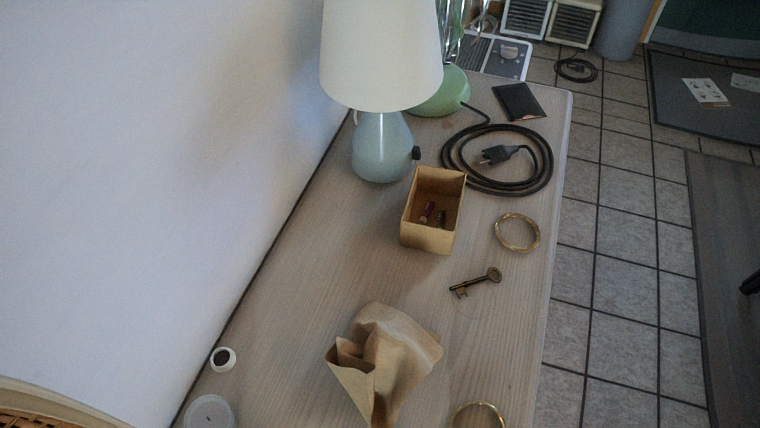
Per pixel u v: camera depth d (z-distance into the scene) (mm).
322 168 736
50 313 313
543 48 2113
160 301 439
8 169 261
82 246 328
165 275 438
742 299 1311
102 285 358
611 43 2004
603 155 1686
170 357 478
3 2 244
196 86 413
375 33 489
